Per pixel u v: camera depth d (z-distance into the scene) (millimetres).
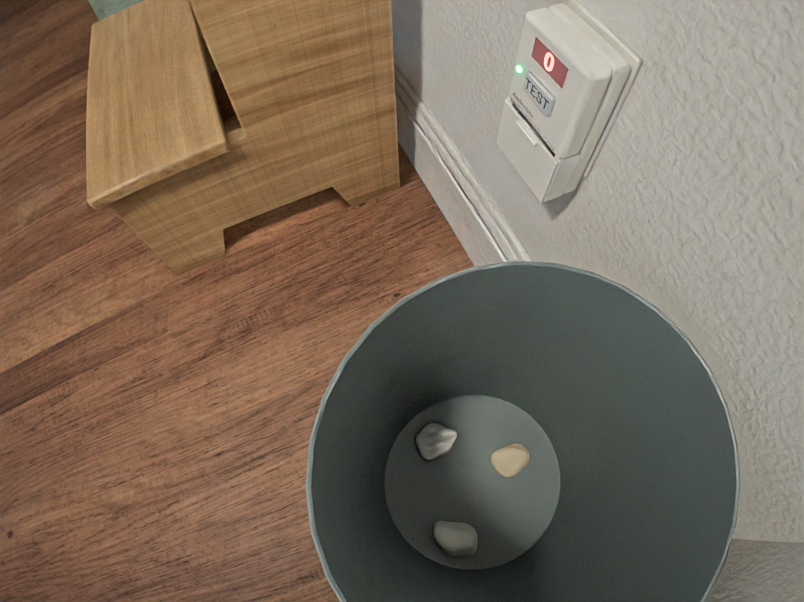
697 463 277
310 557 504
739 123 192
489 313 353
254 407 573
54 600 463
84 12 961
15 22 996
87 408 569
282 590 488
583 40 244
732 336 257
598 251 370
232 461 547
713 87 197
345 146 565
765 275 215
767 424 248
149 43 533
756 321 233
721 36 177
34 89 844
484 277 298
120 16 569
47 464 537
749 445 270
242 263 652
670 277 296
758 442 260
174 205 521
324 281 639
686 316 294
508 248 524
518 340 402
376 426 416
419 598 328
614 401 379
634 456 363
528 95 293
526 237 488
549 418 520
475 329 378
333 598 485
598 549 365
